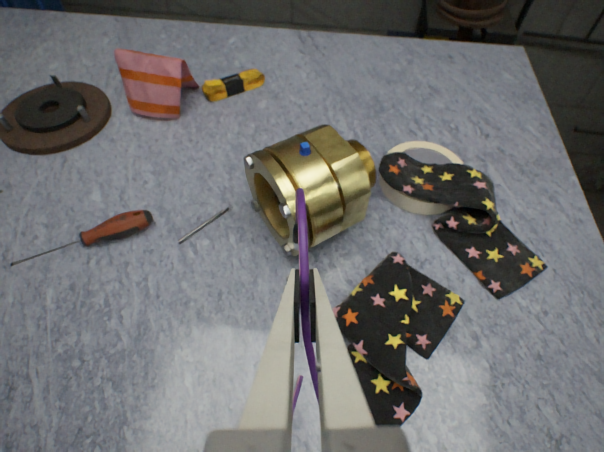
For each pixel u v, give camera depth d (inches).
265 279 15.95
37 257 16.34
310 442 12.53
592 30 42.09
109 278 15.83
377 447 2.82
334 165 13.91
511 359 14.22
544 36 43.49
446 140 21.11
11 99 22.44
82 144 20.38
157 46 26.01
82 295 15.37
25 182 18.76
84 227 17.29
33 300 15.21
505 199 18.73
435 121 22.03
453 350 14.38
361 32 47.52
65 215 17.65
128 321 14.78
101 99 21.84
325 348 4.38
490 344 14.54
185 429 12.68
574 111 52.60
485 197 16.66
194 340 14.40
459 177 17.90
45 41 26.10
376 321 13.87
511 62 25.72
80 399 13.15
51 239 16.88
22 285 15.57
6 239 16.84
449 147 20.79
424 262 16.57
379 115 22.24
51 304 15.12
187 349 14.21
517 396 13.48
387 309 14.33
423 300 15.29
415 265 16.47
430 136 21.28
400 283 15.21
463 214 17.26
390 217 17.95
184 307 15.16
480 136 21.36
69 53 25.32
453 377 13.81
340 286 15.83
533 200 18.72
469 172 18.05
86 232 16.18
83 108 20.04
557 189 19.17
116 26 27.42
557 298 15.70
